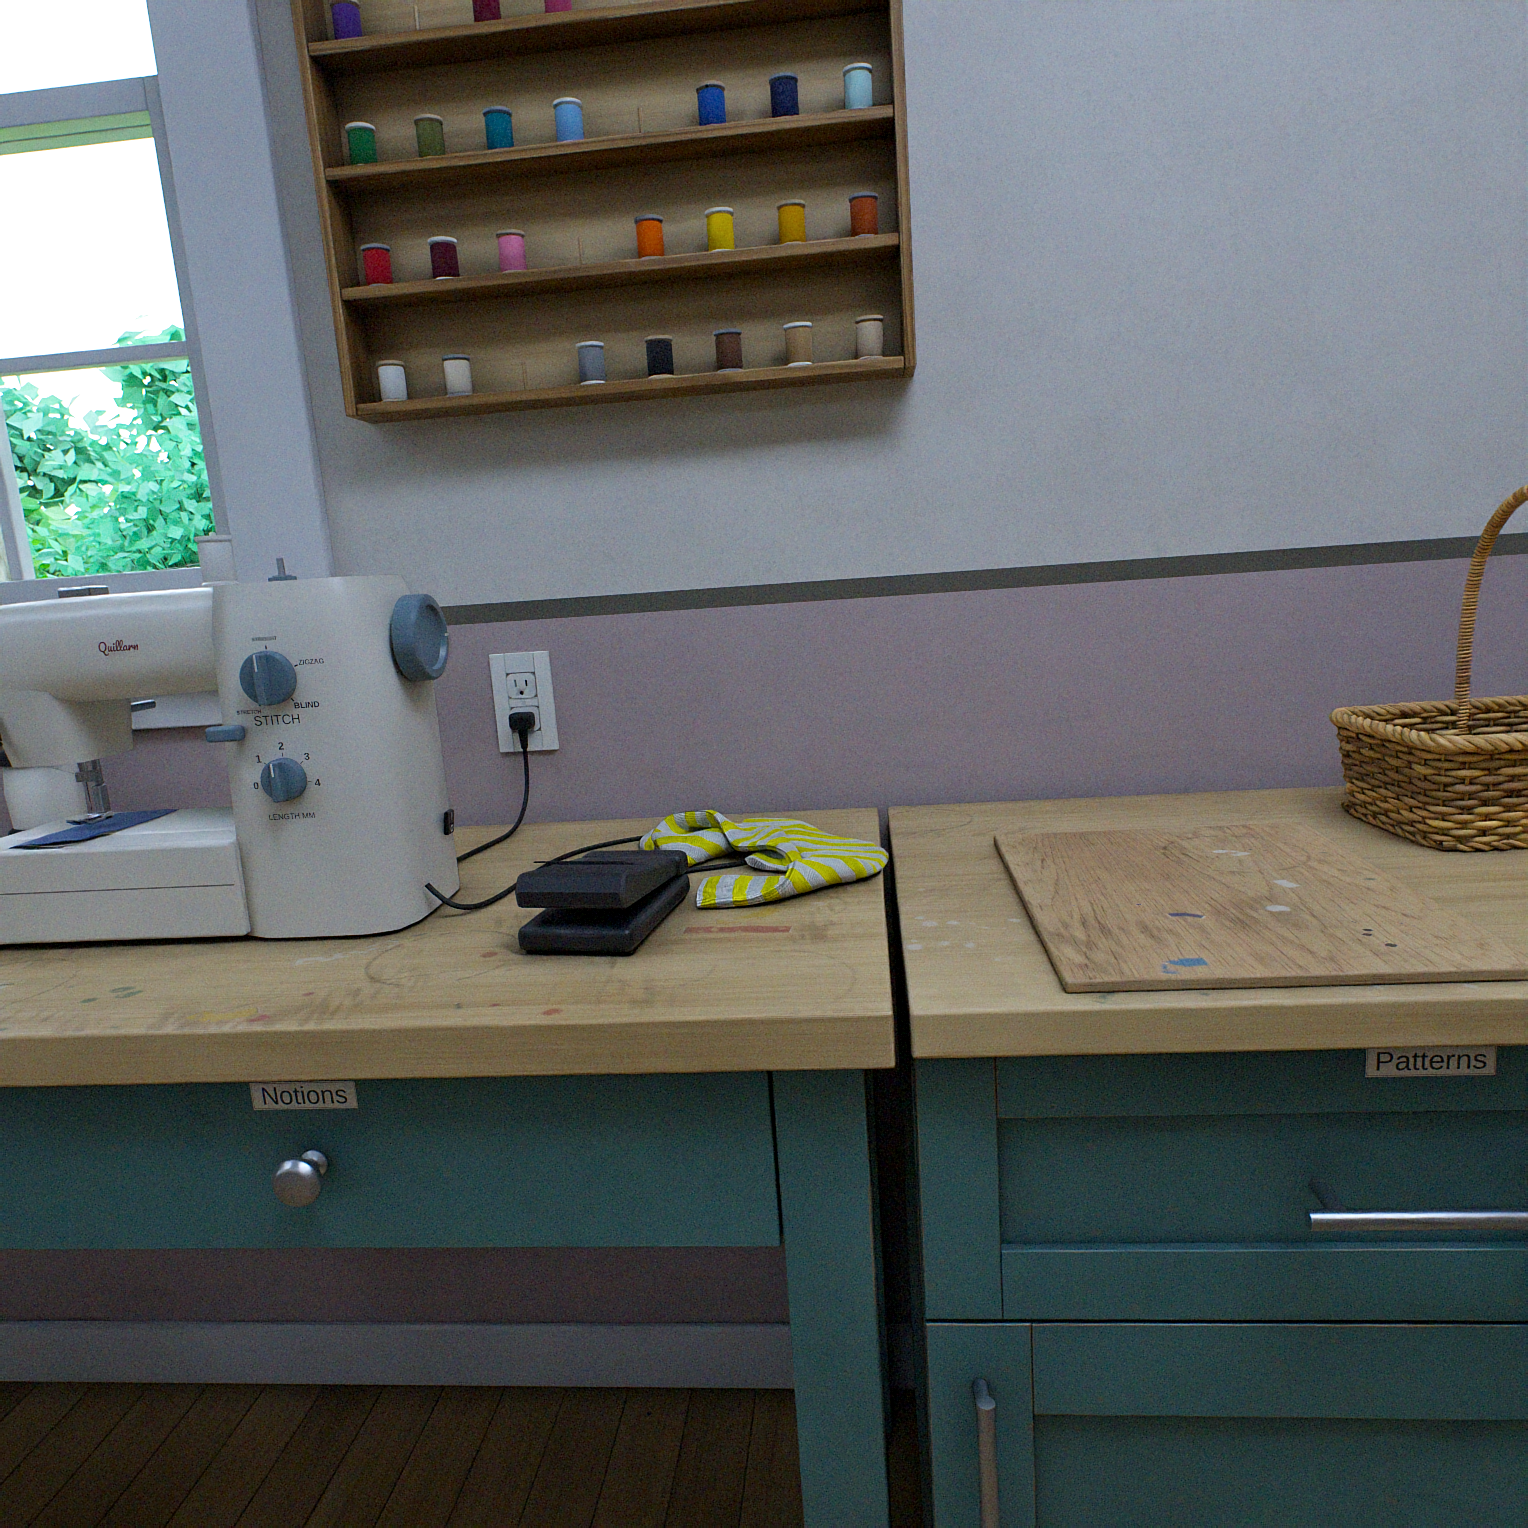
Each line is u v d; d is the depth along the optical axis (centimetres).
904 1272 132.2
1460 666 102.4
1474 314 106.1
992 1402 67.5
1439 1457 70.5
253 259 114.1
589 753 123.1
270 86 112.3
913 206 108.8
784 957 75.2
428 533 119.9
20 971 83.6
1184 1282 68.9
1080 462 112.1
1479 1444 70.0
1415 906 74.0
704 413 114.6
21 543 131.1
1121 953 69.2
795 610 117.8
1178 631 114.5
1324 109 103.8
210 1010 72.8
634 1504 120.3
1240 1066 65.8
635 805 123.8
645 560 118.2
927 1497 86.3
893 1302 133.1
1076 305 109.2
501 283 108.2
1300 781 116.3
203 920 86.5
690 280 111.4
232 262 114.3
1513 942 68.8
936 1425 72.5
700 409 114.6
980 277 109.6
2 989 79.8
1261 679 114.7
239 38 110.0
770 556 116.9
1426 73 102.5
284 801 83.1
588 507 117.7
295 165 113.6
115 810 129.9
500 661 121.4
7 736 88.6
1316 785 116.3
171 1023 70.9
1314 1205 67.9
